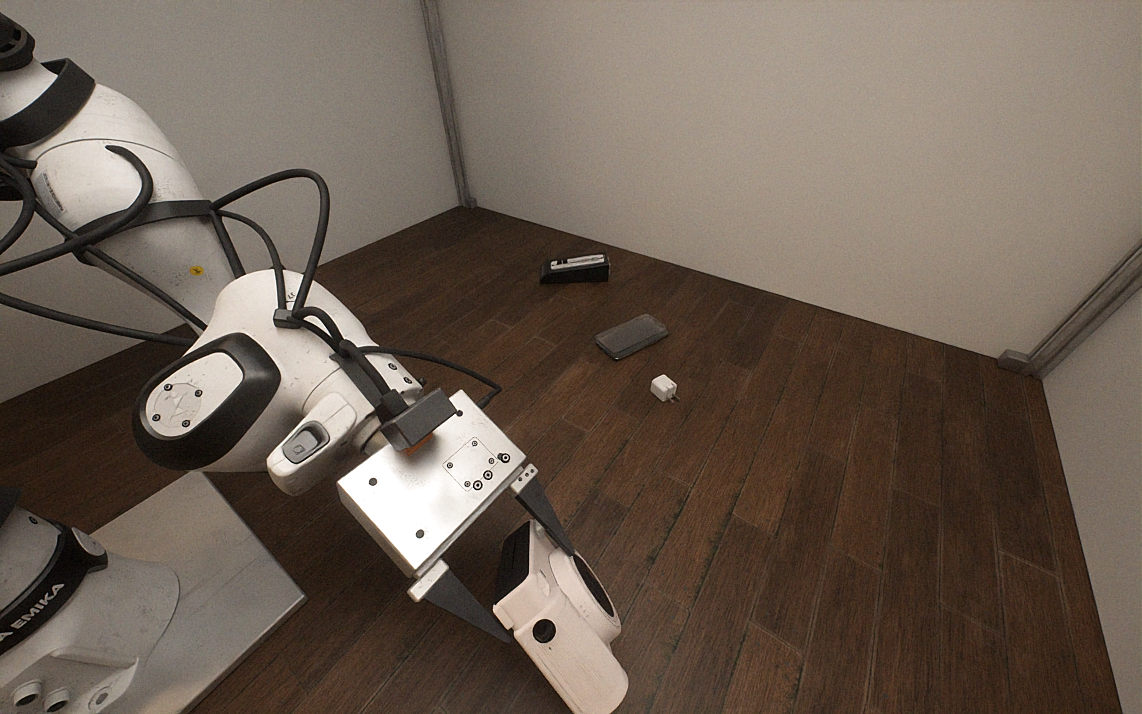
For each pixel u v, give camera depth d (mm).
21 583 332
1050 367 696
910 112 648
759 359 765
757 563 489
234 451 316
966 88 600
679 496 556
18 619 330
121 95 400
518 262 1061
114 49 664
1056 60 542
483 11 971
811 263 854
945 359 758
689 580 476
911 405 674
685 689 401
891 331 823
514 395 703
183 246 385
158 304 827
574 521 531
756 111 765
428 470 327
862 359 761
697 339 812
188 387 303
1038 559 488
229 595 457
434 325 858
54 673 357
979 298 725
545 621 304
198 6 722
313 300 353
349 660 422
